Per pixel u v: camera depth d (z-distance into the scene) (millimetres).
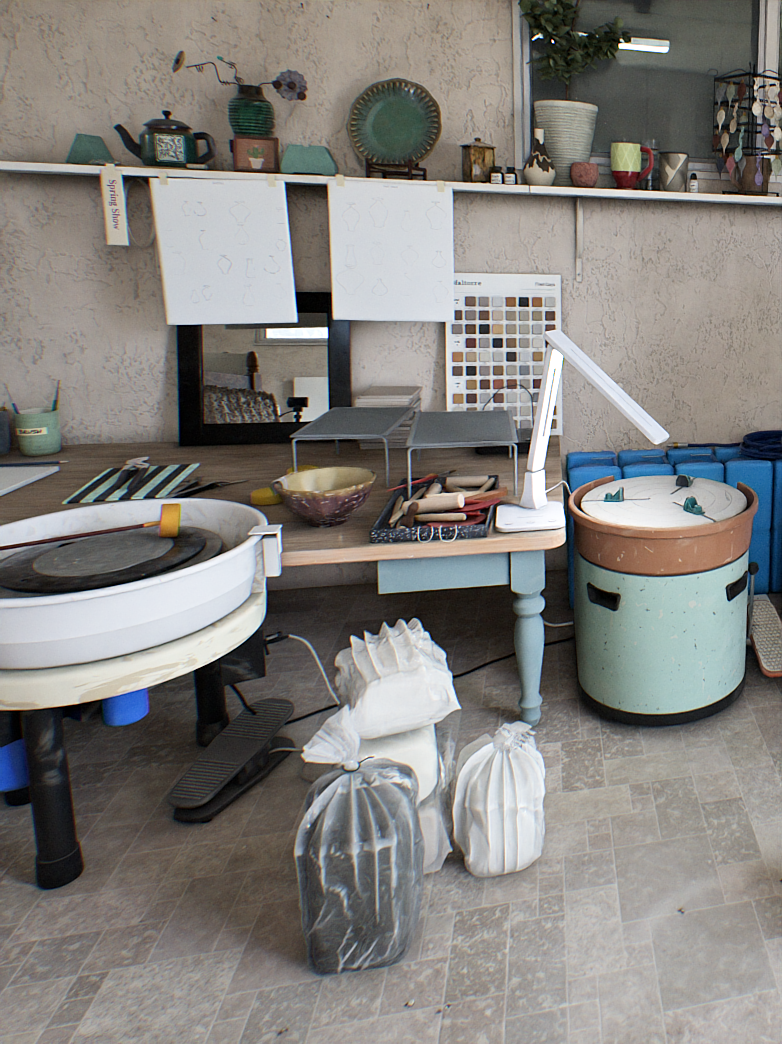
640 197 2432
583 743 1865
